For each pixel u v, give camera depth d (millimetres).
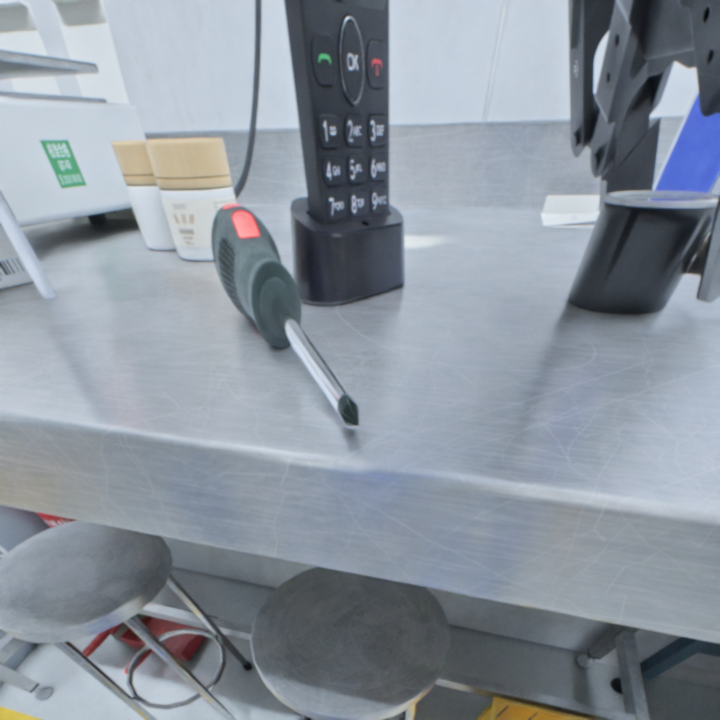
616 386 111
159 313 166
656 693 898
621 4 105
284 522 111
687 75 295
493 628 994
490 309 162
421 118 347
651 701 886
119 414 105
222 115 378
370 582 450
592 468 85
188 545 1065
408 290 184
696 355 125
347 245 156
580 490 80
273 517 111
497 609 923
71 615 427
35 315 167
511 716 678
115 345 141
